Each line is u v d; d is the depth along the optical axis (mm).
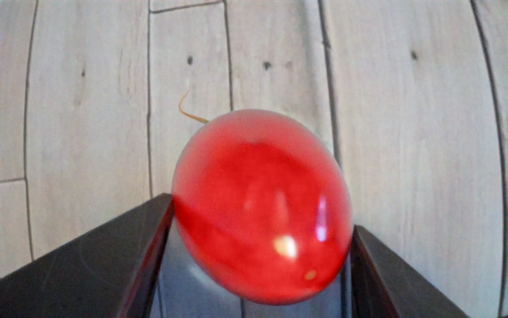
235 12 135
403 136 124
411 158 123
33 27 153
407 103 124
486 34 118
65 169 147
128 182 141
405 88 124
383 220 125
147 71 141
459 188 120
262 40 133
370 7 126
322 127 129
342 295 127
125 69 143
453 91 121
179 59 139
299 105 131
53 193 148
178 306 137
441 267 120
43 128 150
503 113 117
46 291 51
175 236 138
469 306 118
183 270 137
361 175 126
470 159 119
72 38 148
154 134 140
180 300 137
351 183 127
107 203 143
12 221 152
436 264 121
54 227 148
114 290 56
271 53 133
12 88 154
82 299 52
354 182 127
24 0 156
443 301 69
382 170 125
